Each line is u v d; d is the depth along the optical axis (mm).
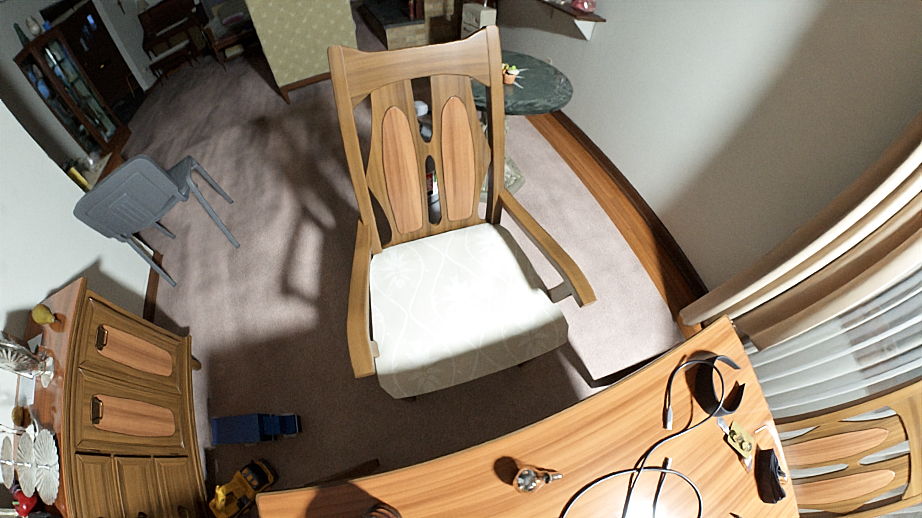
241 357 1175
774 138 693
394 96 573
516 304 798
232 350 1189
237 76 2734
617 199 1657
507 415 1082
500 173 783
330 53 461
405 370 719
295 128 2014
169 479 638
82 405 427
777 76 571
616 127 1556
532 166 1759
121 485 436
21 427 272
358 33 3122
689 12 781
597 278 1377
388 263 873
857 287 373
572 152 1862
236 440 847
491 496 376
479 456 408
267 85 2480
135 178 784
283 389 1117
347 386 1136
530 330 767
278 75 1960
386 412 1089
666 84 1100
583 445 408
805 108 517
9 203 389
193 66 3165
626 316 1276
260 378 1134
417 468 399
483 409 1096
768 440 358
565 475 386
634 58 1203
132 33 2352
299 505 358
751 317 852
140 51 2645
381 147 649
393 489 381
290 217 1570
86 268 825
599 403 441
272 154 1867
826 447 327
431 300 802
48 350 414
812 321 540
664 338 1213
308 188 1679
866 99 271
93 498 322
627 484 368
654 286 1351
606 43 1324
